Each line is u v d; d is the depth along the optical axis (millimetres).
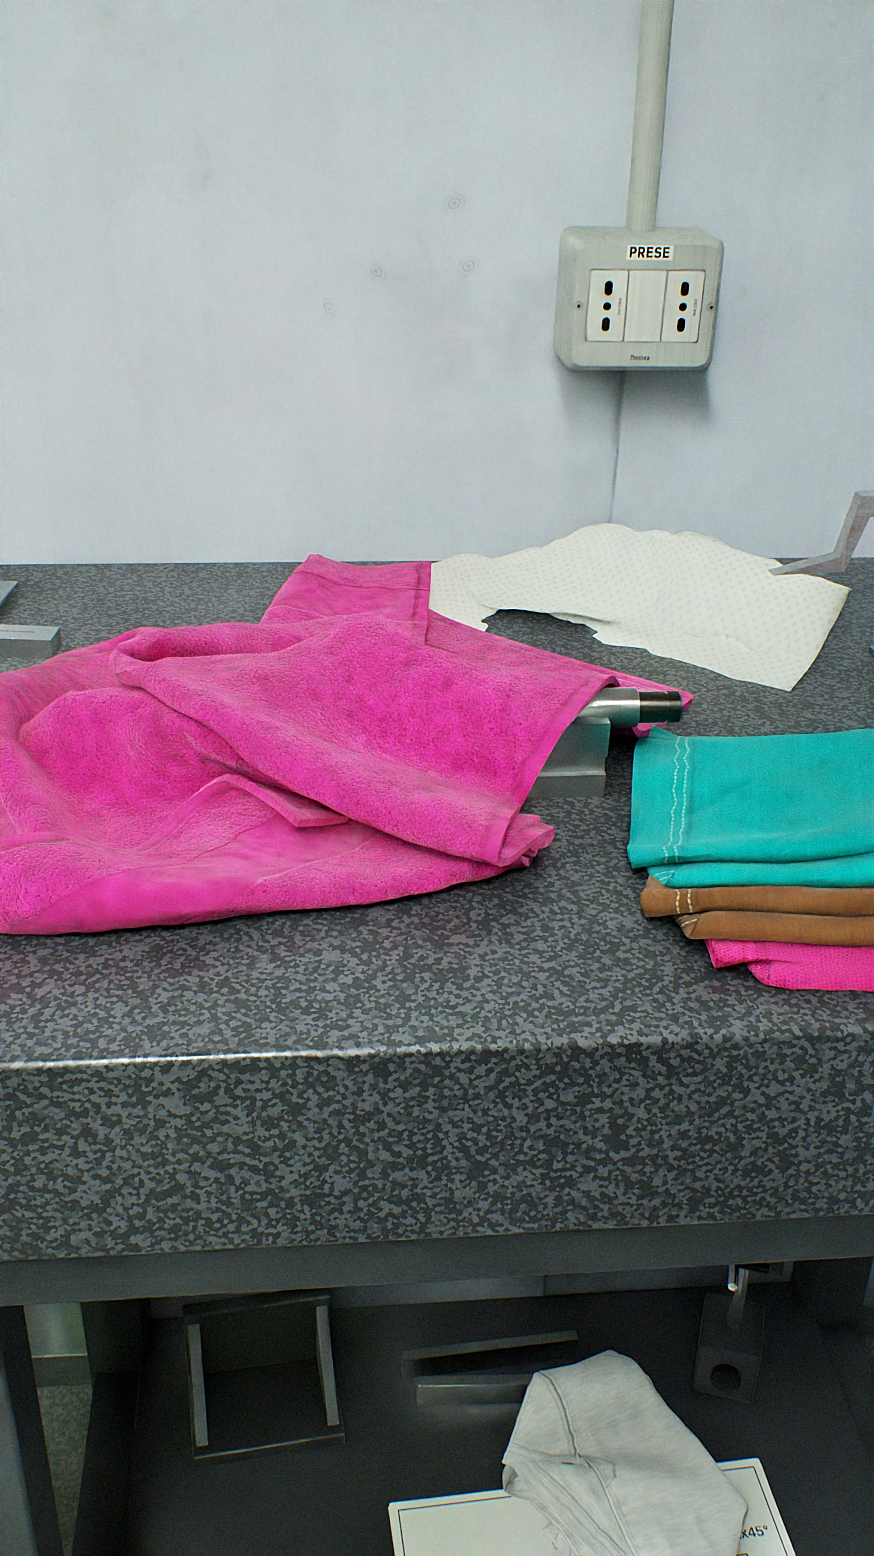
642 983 573
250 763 641
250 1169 555
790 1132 573
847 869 604
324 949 587
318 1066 534
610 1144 567
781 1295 1291
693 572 885
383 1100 545
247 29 872
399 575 911
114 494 1002
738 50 905
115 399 970
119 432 981
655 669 841
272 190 917
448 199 930
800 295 982
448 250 945
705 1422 1174
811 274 976
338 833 651
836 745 695
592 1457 1122
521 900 623
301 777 631
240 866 606
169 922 589
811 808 654
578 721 688
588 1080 550
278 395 980
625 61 901
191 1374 1141
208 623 883
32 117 883
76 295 936
